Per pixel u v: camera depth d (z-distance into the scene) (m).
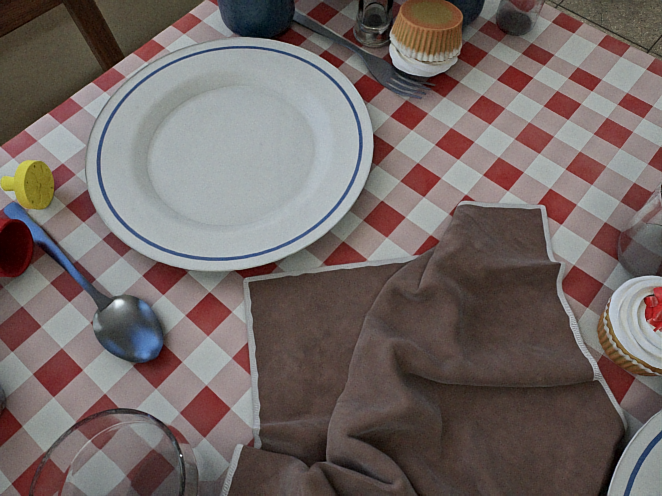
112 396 0.364
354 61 0.503
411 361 0.342
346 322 0.383
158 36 0.522
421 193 0.434
